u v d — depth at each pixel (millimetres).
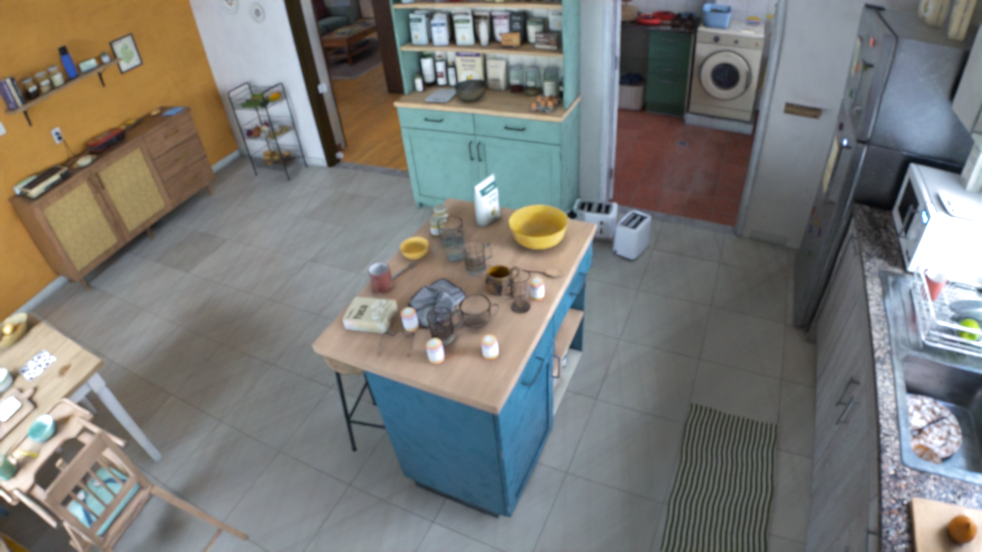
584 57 3307
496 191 2290
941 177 1886
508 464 1903
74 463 1485
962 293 1713
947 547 1059
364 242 3936
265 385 2937
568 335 2486
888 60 1850
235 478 2479
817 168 3065
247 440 2653
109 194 3775
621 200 4082
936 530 1098
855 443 1650
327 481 2444
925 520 1124
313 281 3631
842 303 2274
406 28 3493
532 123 3292
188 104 4688
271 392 2894
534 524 2210
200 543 2214
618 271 3435
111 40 3798
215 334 3301
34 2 3133
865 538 1231
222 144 5184
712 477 2277
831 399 2093
